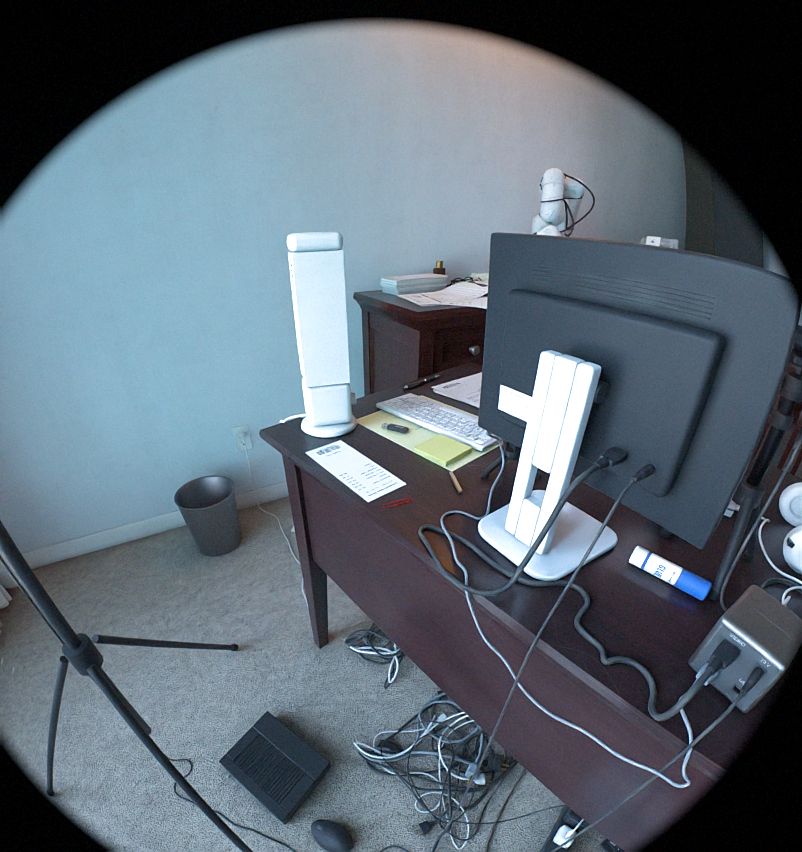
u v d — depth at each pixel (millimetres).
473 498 619
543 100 1477
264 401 1636
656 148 1849
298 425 850
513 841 778
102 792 843
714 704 329
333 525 816
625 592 455
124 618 1311
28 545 1457
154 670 1151
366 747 976
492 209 1652
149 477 1569
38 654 1169
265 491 1839
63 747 927
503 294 490
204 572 1499
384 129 1311
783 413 359
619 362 373
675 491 388
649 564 467
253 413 1640
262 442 1722
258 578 1473
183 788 646
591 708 434
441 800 831
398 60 1194
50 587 1417
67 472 1408
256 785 859
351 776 916
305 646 1232
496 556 513
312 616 1146
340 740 992
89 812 791
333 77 1152
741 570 470
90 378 1299
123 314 1254
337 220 1412
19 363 1168
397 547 646
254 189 1243
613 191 1878
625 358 366
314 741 989
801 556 433
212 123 1088
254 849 774
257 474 1788
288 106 1151
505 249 460
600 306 375
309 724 1027
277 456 1789
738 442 318
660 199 2047
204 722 1024
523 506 495
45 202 986
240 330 1457
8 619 1276
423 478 669
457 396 960
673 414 344
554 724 496
